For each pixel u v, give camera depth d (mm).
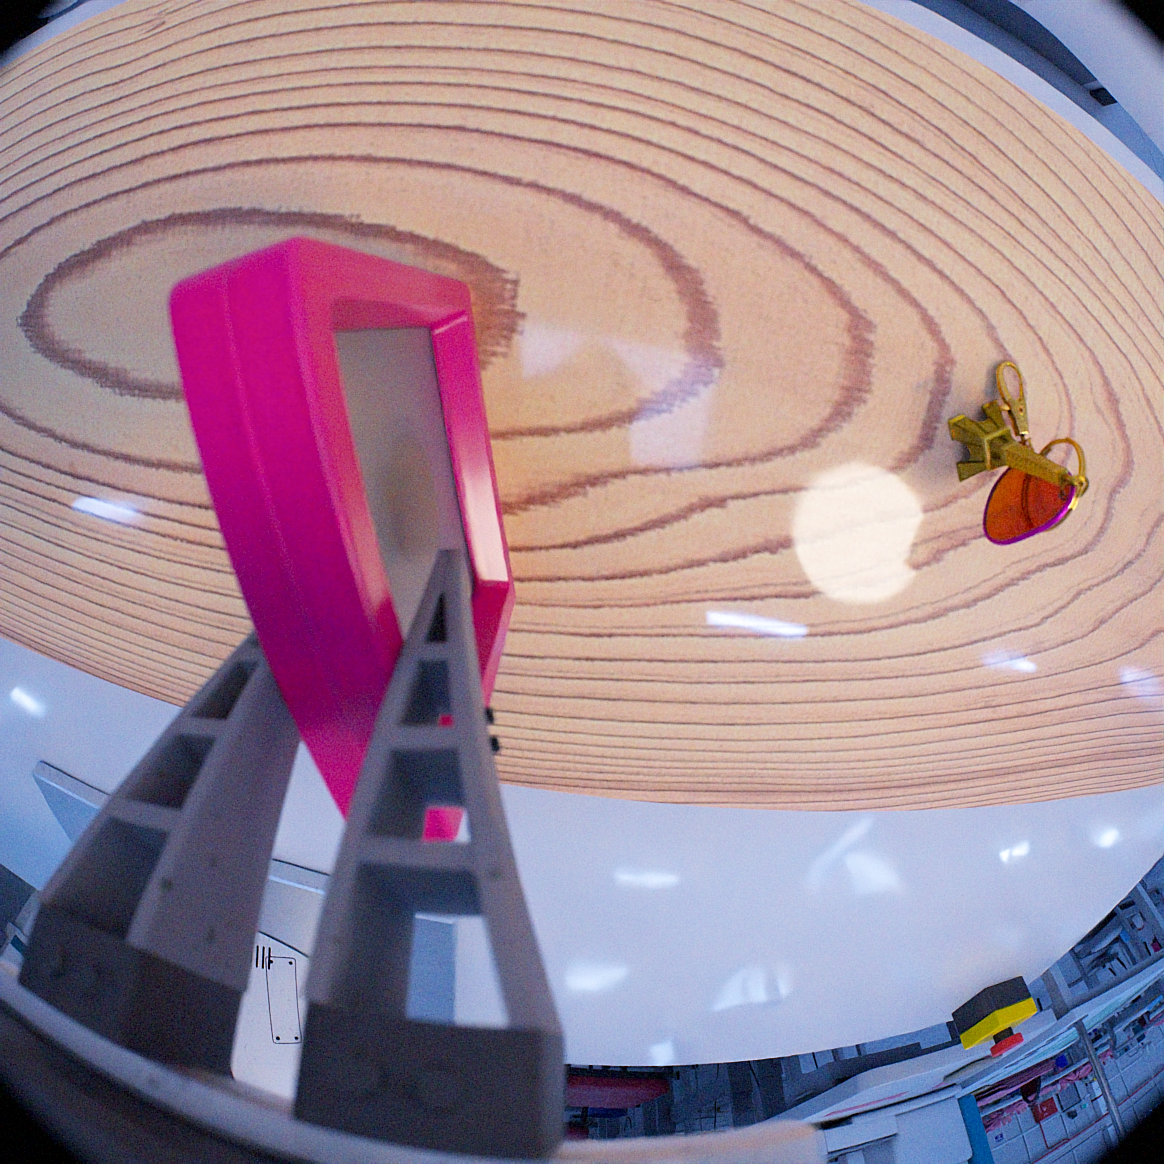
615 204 124
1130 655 187
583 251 130
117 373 138
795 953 287
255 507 60
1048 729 204
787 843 232
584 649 181
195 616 178
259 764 65
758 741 199
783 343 139
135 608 177
